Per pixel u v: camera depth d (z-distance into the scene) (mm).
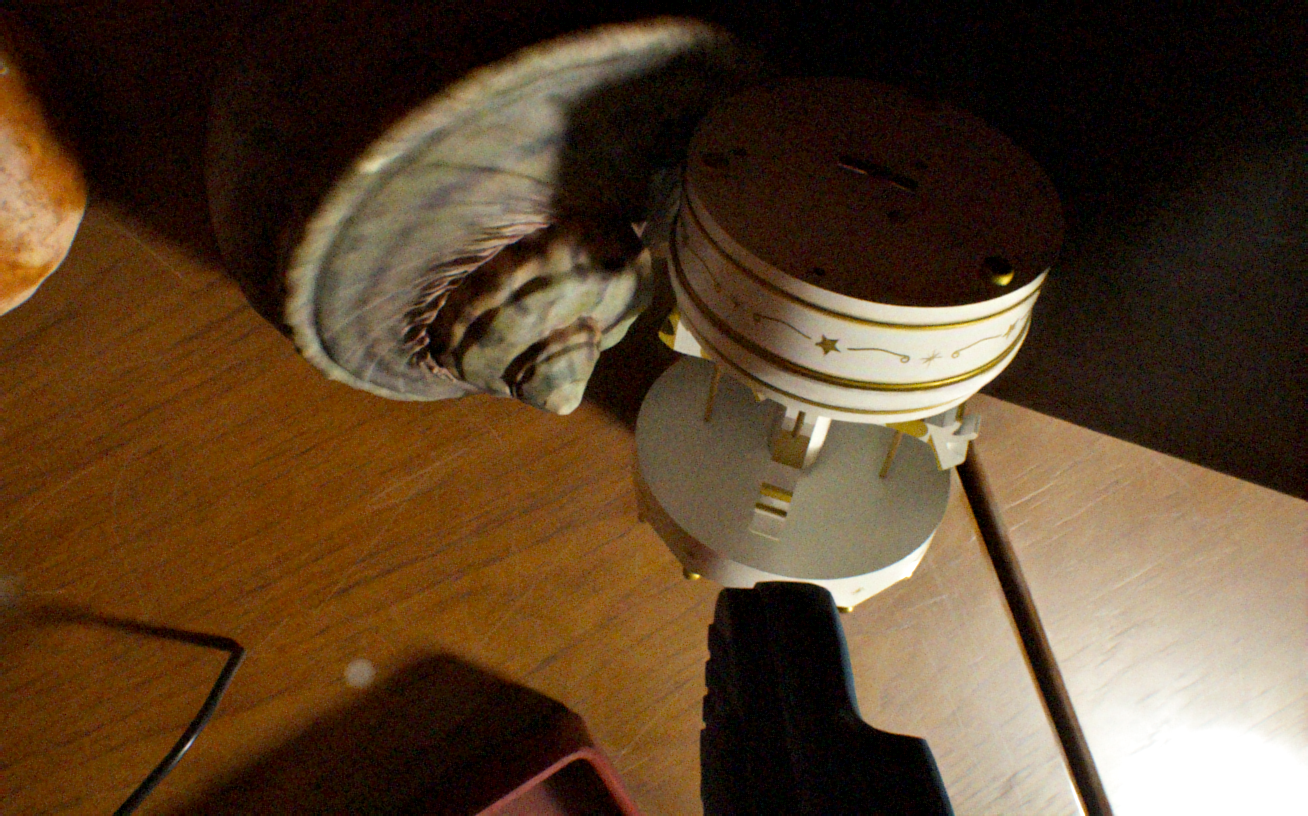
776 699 90
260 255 263
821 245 246
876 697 414
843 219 253
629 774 393
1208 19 207
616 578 378
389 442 350
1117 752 448
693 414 337
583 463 367
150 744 348
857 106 286
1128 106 238
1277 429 244
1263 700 463
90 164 314
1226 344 246
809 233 249
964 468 414
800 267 240
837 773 81
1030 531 418
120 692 343
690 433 332
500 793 350
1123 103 239
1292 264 217
